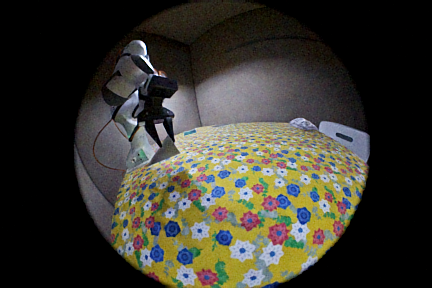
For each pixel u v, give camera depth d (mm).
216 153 270
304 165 116
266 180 123
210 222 72
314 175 81
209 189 130
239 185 128
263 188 109
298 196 68
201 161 234
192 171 190
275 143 260
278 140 281
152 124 128
